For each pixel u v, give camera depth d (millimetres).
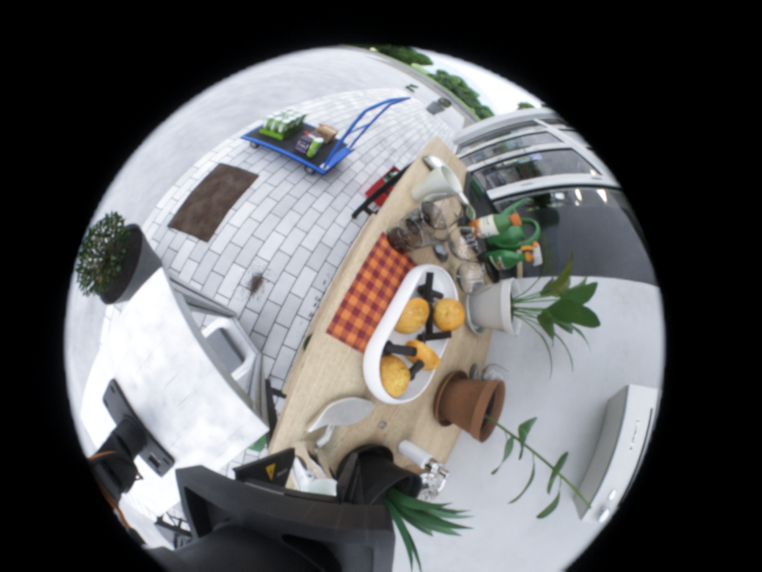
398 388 297
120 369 103
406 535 169
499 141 984
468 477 462
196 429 190
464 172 510
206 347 218
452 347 469
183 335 178
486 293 424
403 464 423
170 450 156
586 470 147
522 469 335
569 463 214
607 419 141
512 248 481
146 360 141
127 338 114
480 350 570
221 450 211
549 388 373
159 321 152
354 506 54
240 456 916
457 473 500
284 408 274
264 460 91
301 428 279
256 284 920
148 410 139
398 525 194
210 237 710
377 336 290
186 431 179
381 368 302
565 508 134
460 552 293
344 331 303
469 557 255
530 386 433
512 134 732
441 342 377
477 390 368
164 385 161
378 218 316
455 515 196
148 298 135
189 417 184
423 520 181
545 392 381
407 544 154
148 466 116
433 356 306
